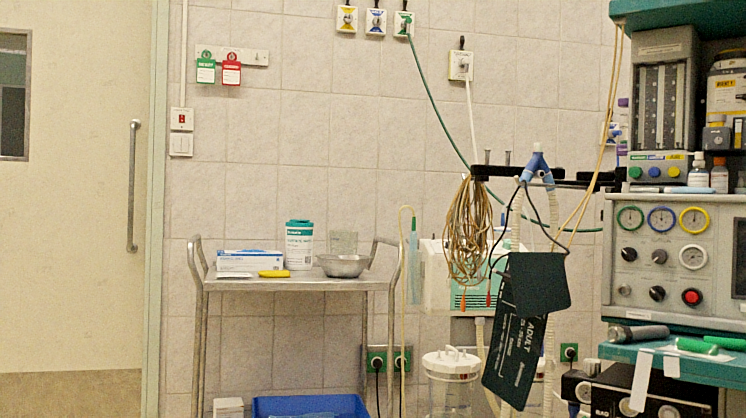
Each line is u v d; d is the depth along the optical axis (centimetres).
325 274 216.2
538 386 266.8
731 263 122.5
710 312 124.6
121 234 243.4
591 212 271.5
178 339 233.2
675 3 134.8
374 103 249.0
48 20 236.6
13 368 235.3
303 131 242.8
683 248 127.0
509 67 262.1
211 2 234.4
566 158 268.5
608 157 273.1
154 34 228.8
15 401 235.5
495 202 261.3
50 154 237.3
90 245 240.9
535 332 138.6
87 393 241.2
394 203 251.4
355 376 248.7
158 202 229.8
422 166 253.9
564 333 269.3
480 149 259.5
